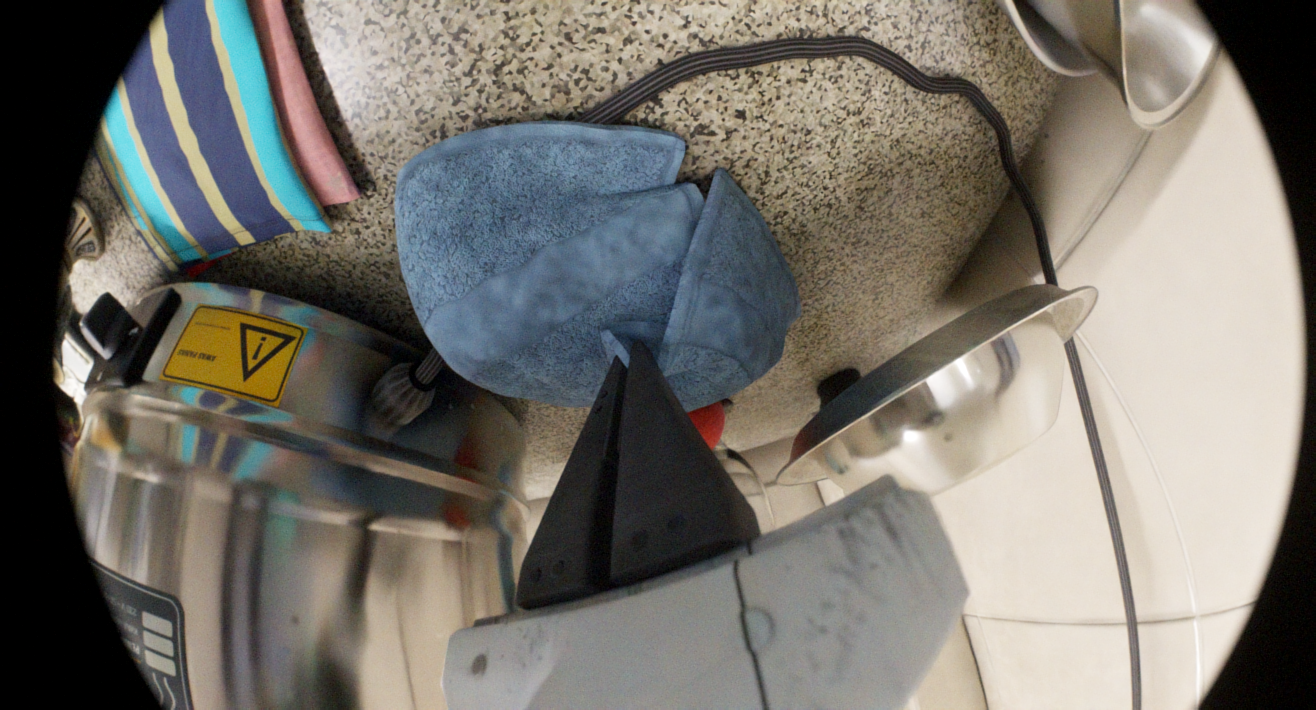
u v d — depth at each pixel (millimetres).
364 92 78
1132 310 118
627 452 88
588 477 90
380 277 146
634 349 139
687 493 64
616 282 139
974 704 237
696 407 181
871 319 311
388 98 84
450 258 105
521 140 107
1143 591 89
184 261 72
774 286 197
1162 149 65
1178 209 68
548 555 74
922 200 193
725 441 511
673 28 96
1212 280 55
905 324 340
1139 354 116
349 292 145
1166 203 75
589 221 129
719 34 100
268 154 65
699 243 142
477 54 85
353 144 91
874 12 94
